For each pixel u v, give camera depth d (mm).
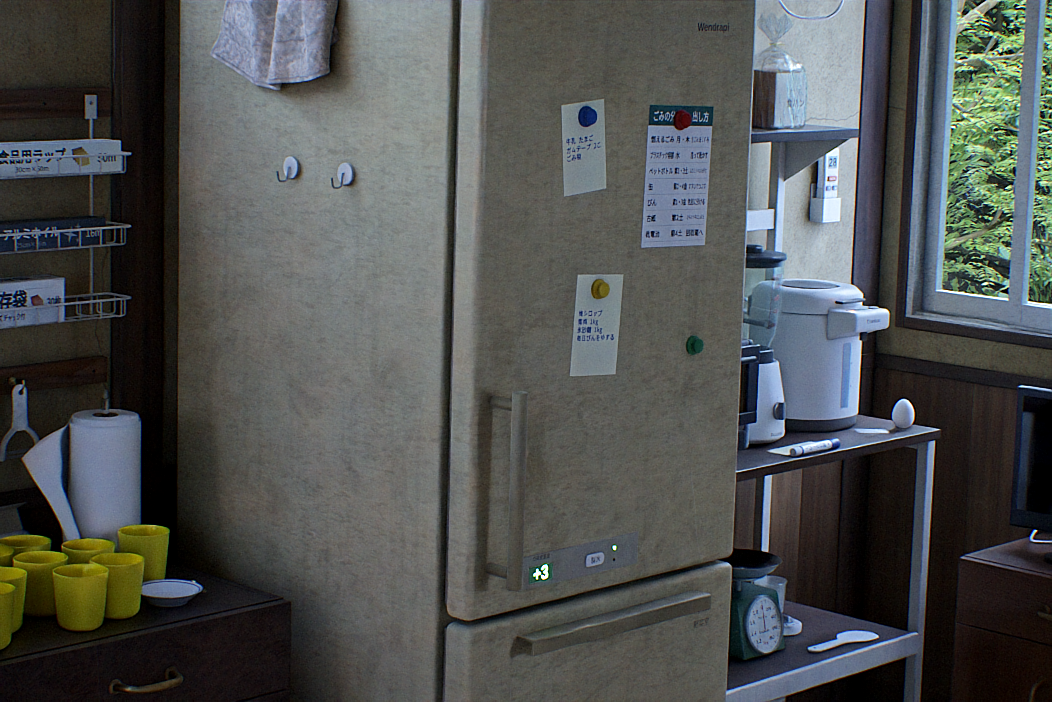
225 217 3804
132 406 3933
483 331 3443
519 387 3514
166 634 3456
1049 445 4917
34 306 3664
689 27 3691
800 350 4733
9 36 3674
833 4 5196
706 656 3929
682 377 3789
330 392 3666
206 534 3915
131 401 3931
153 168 3902
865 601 5563
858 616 5563
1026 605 4808
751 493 5208
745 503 5196
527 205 3476
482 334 3443
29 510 3816
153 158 3899
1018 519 4982
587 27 3521
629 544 3744
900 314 5413
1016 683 4842
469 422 3459
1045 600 4776
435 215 3467
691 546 3862
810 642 4793
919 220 5373
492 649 3545
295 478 3743
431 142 3459
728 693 4431
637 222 3660
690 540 3858
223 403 3852
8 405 3761
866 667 4753
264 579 3821
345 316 3625
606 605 3725
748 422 4467
